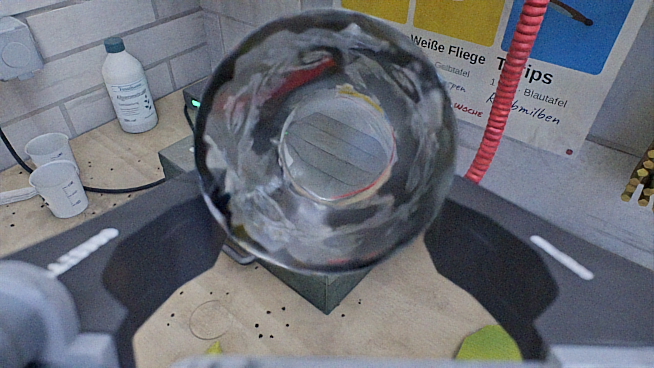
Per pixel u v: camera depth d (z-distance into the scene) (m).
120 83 0.768
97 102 0.881
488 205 0.116
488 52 0.578
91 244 0.092
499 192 0.722
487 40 0.570
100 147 0.807
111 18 0.834
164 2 0.907
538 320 0.072
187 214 0.117
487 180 0.725
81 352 0.064
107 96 0.893
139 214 0.106
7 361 0.055
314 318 0.531
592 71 0.510
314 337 0.512
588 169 0.607
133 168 0.759
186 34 0.982
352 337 0.512
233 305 0.546
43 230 0.645
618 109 0.544
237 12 0.907
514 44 0.319
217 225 0.133
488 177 0.721
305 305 0.545
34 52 0.698
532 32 0.307
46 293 0.061
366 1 0.657
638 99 0.524
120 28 0.856
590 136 0.586
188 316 0.534
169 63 0.983
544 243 0.097
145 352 0.498
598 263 0.089
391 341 0.508
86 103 0.864
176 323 0.526
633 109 0.533
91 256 0.088
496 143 0.385
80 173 0.748
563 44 0.515
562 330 0.070
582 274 0.085
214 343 0.503
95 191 0.706
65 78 0.813
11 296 0.060
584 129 0.550
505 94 0.352
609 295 0.079
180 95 0.957
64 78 0.811
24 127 0.793
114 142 0.819
